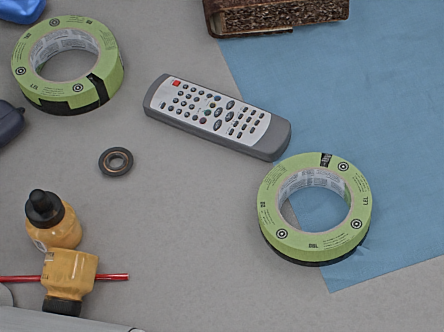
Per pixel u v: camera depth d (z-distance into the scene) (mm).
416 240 952
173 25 1092
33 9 1071
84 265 880
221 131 992
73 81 1004
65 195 974
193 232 954
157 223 959
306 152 1004
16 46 1027
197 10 1104
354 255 940
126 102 1035
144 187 980
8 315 818
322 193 979
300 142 1010
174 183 983
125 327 826
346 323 906
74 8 1103
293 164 953
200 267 934
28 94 1010
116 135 1013
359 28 1091
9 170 989
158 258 939
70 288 873
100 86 1008
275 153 984
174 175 988
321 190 980
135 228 956
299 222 961
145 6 1106
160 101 1011
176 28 1090
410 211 969
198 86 1023
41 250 932
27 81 1003
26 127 1017
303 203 972
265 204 929
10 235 950
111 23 1092
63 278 870
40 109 1025
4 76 1051
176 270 932
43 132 1014
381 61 1067
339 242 908
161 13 1101
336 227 917
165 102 1010
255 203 972
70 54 1068
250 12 1049
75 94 995
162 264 935
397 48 1078
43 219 888
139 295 918
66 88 999
